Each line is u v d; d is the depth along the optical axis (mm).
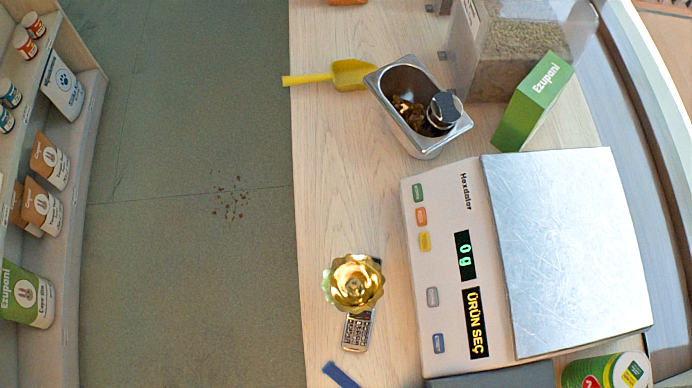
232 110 1792
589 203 646
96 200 1648
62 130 1643
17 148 1178
